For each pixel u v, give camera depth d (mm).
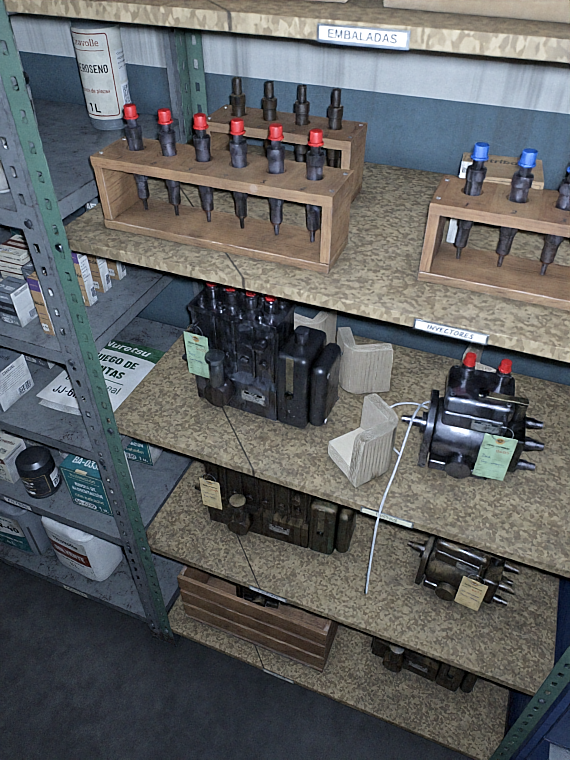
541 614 1291
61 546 1748
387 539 1433
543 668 1205
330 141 889
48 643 1768
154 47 1131
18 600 1870
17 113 771
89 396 1114
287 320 1054
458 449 1016
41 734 1585
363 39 565
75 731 1591
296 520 1368
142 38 1129
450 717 1523
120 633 1791
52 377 1424
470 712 1532
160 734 1585
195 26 618
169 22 626
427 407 1182
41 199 849
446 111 1006
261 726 1599
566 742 1274
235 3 629
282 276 805
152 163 817
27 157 810
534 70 922
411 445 1111
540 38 513
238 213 856
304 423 1125
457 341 1281
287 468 1070
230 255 847
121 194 904
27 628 1803
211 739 1576
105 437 1200
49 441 1287
